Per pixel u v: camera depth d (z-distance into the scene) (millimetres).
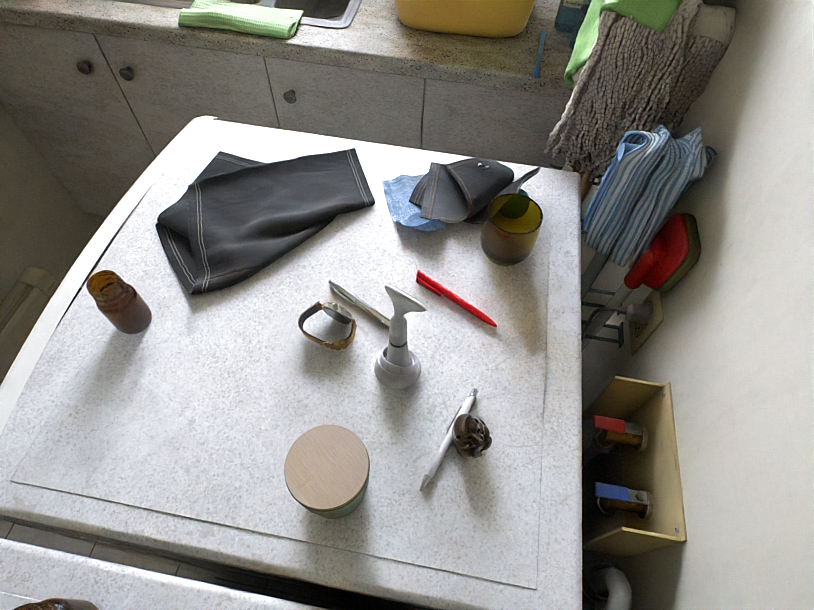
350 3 1226
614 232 757
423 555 530
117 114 1435
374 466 578
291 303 695
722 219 623
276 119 1347
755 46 614
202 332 667
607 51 718
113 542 597
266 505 552
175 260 727
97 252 734
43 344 651
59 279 1822
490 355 660
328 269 728
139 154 1556
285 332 670
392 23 1186
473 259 745
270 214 766
